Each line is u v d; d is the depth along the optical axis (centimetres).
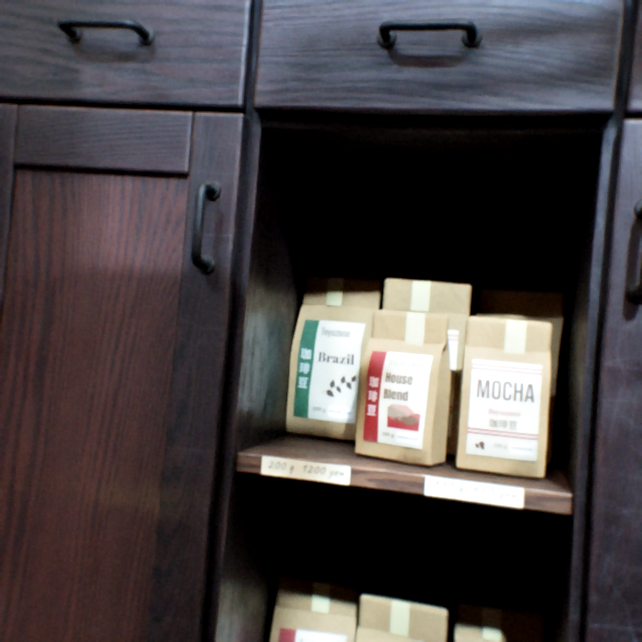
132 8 82.8
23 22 85.2
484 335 83.3
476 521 107.2
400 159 90.3
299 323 100.6
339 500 111.1
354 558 110.3
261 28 79.9
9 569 83.4
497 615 95.3
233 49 80.4
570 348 89.3
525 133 76.1
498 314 97.5
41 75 84.6
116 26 79.5
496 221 108.4
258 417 88.2
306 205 101.7
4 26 85.7
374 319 86.9
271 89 79.4
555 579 89.6
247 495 86.5
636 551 70.6
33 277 84.4
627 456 71.0
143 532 80.7
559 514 89.1
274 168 86.9
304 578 99.5
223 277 79.4
